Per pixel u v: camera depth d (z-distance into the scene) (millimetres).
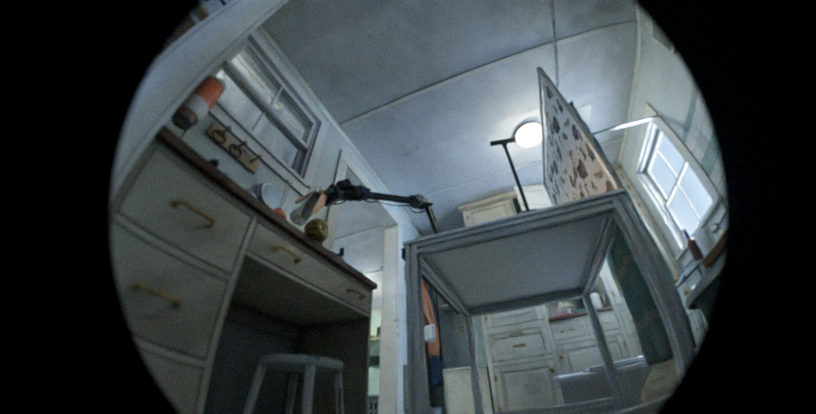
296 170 1777
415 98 2159
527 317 2381
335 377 964
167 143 578
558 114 1422
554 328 2241
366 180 2582
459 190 3094
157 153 555
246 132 1356
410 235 3415
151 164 536
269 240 833
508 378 2173
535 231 983
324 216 1856
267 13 1010
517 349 2275
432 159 2698
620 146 2602
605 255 1180
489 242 1036
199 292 584
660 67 1604
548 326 2269
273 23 1627
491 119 2342
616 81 2026
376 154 2619
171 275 532
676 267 2060
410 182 2956
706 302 864
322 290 1014
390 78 2014
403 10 1630
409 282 1025
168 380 449
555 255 1258
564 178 1682
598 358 1982
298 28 1673
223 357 964
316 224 1000
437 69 1969
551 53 1866
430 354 2635
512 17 1669
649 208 2399
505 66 1955
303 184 1701
